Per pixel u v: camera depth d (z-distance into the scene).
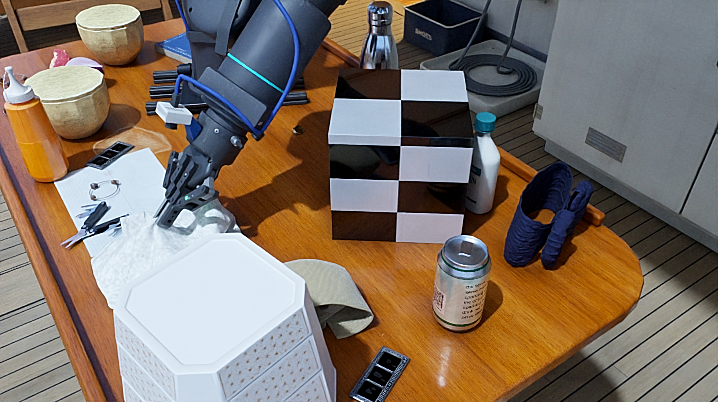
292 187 1.048
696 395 1.589
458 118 0.857
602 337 1.731
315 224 0.972
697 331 1.750
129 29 1.341
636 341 1.721
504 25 3.045
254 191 1.039
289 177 1.070
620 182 2.132
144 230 0.876
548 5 2.785
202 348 0.549
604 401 1.573
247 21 0.853
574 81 2.116
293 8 0.811
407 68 3.018
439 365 0.764
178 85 0.812
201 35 1.165
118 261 0.867
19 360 1.673
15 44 3.211
